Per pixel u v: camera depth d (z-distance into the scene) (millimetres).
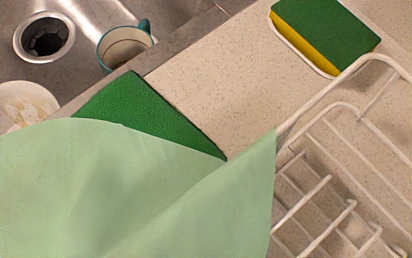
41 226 401
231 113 462
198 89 472
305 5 480
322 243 410
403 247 411
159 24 681
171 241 295
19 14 734
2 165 419
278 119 462
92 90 463
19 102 635
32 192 408
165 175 414
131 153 424
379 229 336
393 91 485
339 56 454
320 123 463
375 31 520
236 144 448
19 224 400
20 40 712
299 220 418
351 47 460
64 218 372
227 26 509
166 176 413
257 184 321
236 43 500
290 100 473
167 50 488
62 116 448
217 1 521
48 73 687
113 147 426
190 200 306
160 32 697
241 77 481
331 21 473
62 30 749
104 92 446
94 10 735
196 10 547
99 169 408
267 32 509
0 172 417
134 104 445
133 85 456
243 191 316
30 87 616
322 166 443
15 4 743
